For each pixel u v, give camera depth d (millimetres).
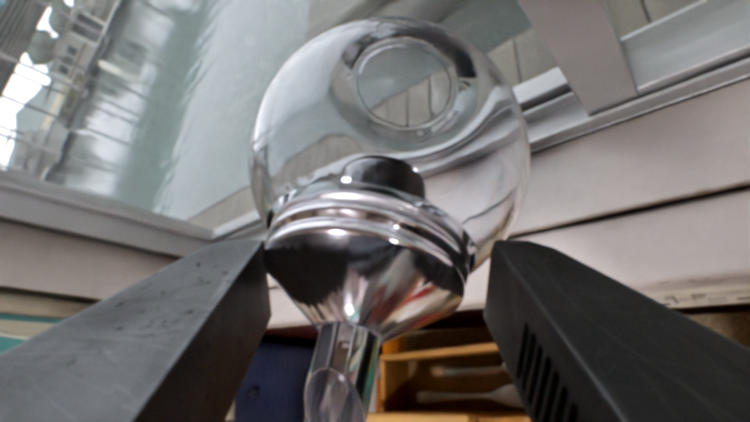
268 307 109
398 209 84
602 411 53
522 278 83
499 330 97
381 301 85
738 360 59
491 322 104
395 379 522
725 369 57
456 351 447
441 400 490
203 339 68
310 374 85
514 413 389
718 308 443
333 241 81
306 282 88
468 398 462
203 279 83
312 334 923
